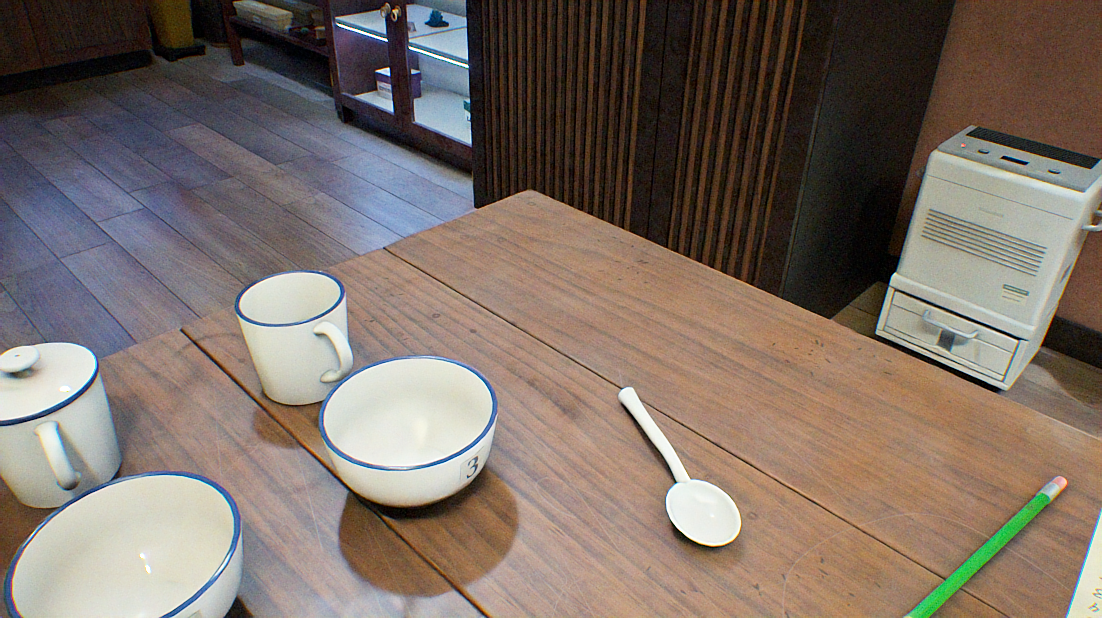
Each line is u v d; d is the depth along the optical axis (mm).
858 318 1965
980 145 1613
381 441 455
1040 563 407
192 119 3059
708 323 592
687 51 1582
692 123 1646
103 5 3357
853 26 1409
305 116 3113
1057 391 1731
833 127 1517
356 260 660
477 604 380
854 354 563
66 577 354
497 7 1916
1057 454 478
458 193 2530
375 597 381
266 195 2486
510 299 614
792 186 1527
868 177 1762
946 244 1661
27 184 2520
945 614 380
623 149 1802
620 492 444
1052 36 1630
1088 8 1566
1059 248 1507
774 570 401
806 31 1386
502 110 2055
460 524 422
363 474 386
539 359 549
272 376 486
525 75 1936
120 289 1993
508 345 562
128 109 3145
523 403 508
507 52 1953
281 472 450
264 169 2659
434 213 2404
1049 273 1538
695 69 1582
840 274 1880
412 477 384
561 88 1866
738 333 582
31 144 2811
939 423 501
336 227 2310
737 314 604
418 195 2511
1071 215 1469
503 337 570
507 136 2071
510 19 1905
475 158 2201
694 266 665
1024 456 476
